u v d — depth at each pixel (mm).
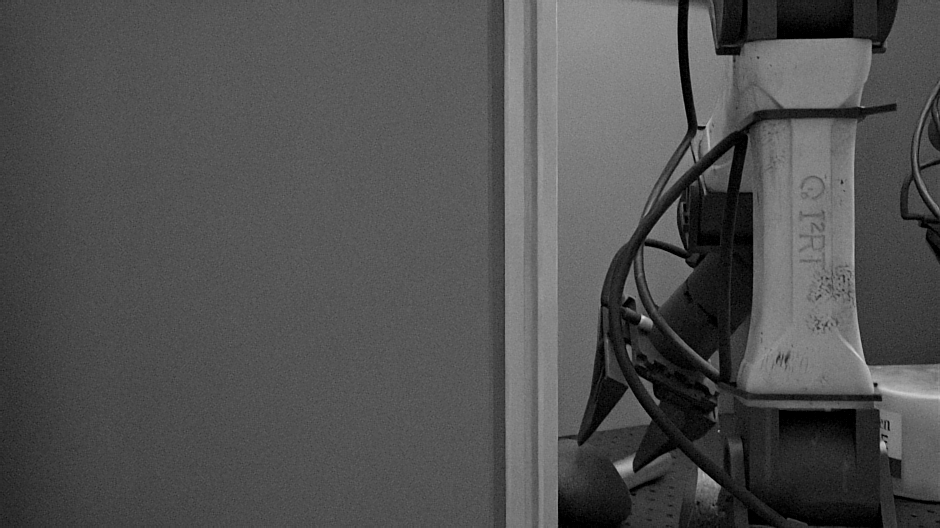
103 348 655
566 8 1369
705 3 1499
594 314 1408
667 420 596
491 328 334
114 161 629
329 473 422
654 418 597
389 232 381
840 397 588
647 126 1448
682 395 905
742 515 593
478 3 334
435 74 355
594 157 1400
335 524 419
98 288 660
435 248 357
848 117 594
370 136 390
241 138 482
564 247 1378
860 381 591
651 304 731
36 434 793
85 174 676
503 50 333
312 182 427
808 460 590
